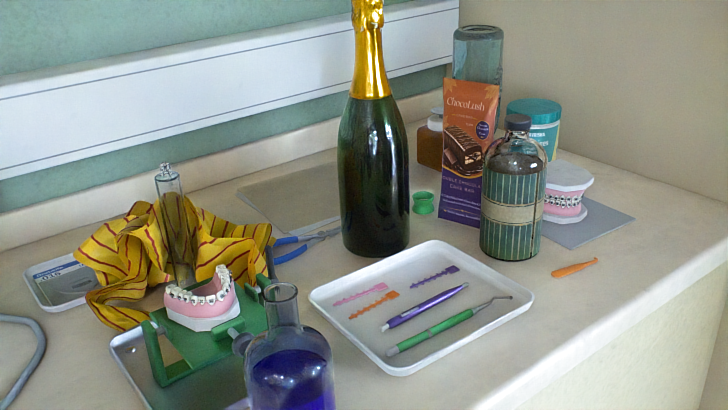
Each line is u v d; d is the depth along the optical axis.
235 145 1.037
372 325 0.687
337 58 1.030
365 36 0.708
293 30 0.972
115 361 0.647
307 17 1.039
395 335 0.670
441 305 0.713
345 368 0.633
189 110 0.905
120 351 0.666
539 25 1.068
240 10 0.965
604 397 0.799
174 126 0.899
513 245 0.778
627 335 0.778
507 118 0.743
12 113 0.770
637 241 0.823
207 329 0.608
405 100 1.217
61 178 0.888
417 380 0.614
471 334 0.647
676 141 0.942
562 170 0.881
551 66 1.074
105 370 0.646
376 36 0.711
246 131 1.041
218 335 0.593
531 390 0.629
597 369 0.759
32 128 0.789
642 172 1.001
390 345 0.656
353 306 0.718
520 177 0.737
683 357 0.923
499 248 0.786
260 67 0.951
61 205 0.890
